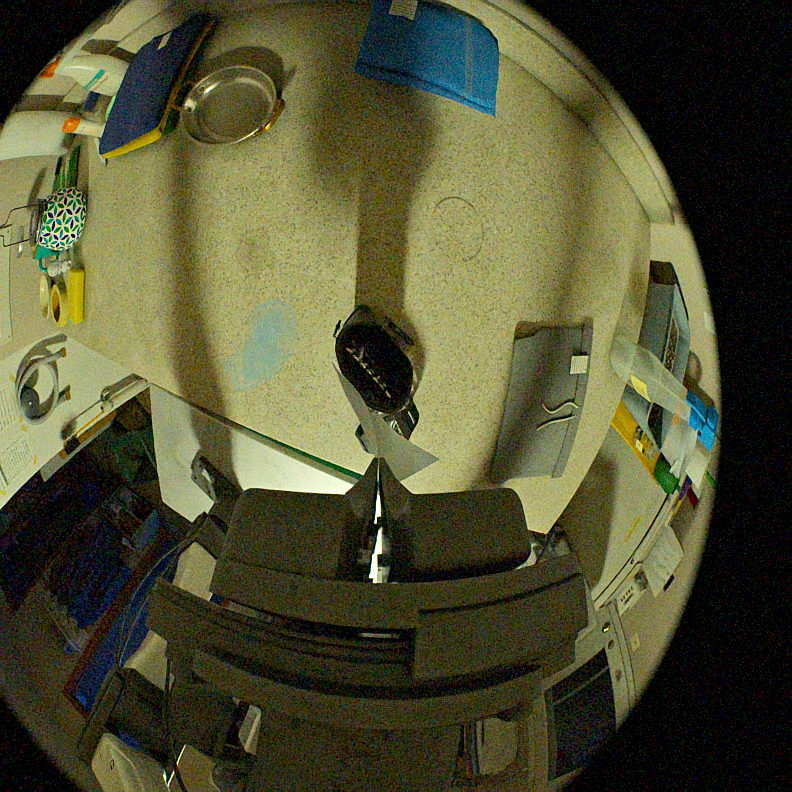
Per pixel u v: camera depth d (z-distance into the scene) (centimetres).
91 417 80.0
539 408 24.9
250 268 27.5
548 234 17.2
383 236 23.3
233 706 13.3
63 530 251.1
